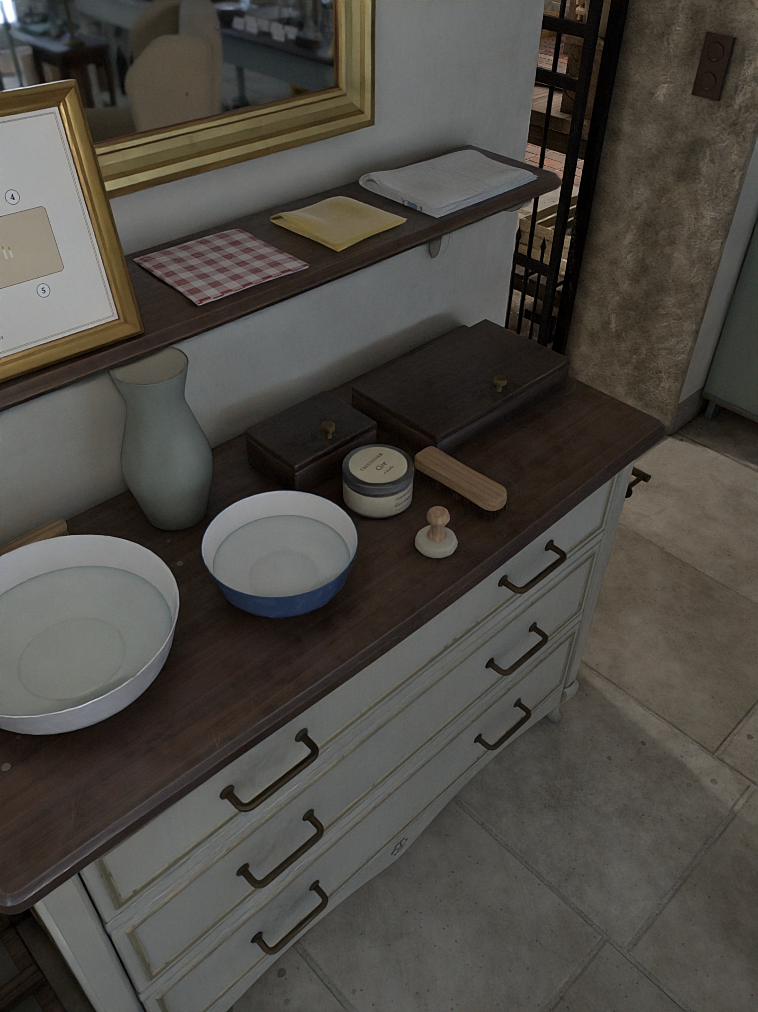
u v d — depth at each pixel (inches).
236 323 49.89
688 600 89.61
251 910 49.61
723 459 108.63
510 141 59.46
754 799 72.03
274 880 49.83
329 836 52.43
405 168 50.36
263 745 41.09
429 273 60.29
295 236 44.12
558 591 59.96
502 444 53.55
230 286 39.16
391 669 47.01
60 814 33.96
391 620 42.13
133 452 43.15
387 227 44.93
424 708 53.12
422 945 62.55
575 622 66.19
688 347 103.96
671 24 88.07
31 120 30.60
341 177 50.09
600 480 51.43
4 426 42.47
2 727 34.45
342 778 49.54
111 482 49.11
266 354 52.86
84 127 31.29
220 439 53.67
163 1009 47.41
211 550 42.38
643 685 81.01
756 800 71.96
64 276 33.40
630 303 107.20
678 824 70.19
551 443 53.72
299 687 38.92
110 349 35.08
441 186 48.82
